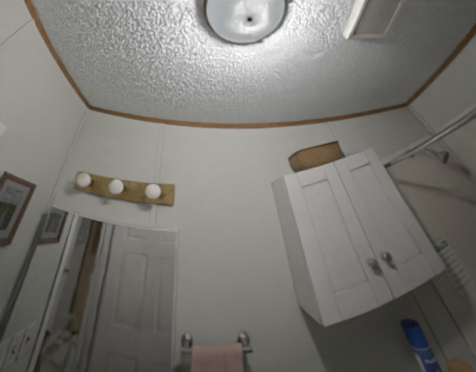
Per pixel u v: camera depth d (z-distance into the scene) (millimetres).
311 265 261
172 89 903
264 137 932
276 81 784
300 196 485
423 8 447
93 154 875
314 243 318
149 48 767
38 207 492
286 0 553
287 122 983
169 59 783
